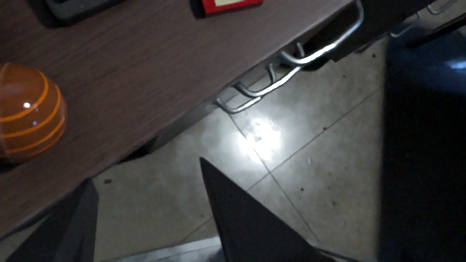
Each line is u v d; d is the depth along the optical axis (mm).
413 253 1176
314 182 1133
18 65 243
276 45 336
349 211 1146
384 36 1250
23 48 289
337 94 1185
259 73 831
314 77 1175
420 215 1198
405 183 1200
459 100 1284
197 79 316
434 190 1220
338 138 1168
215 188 125
